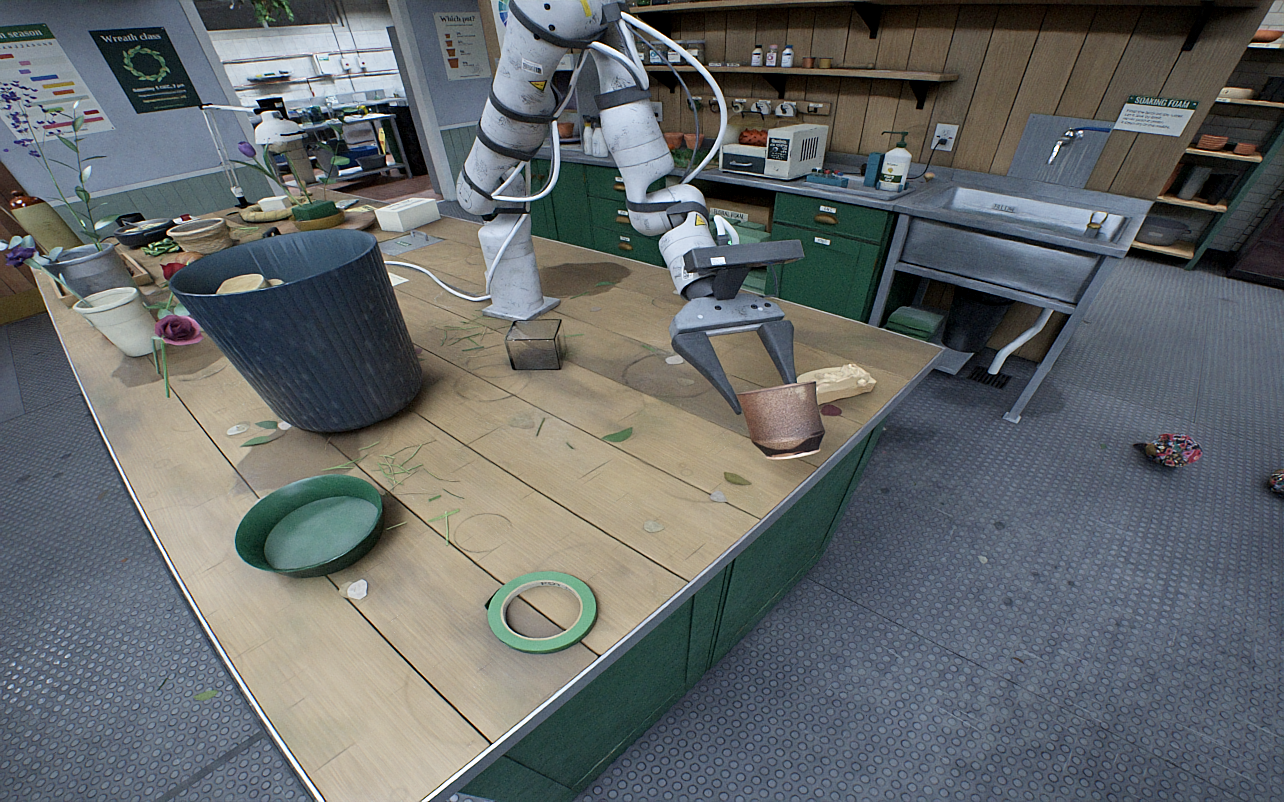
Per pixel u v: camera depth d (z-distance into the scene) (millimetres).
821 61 1965
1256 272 3093
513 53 573
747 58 2307
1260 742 1033
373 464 737
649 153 650
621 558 599
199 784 1044
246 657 497
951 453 1899
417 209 1620
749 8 2087
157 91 3041
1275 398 2106
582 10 505
